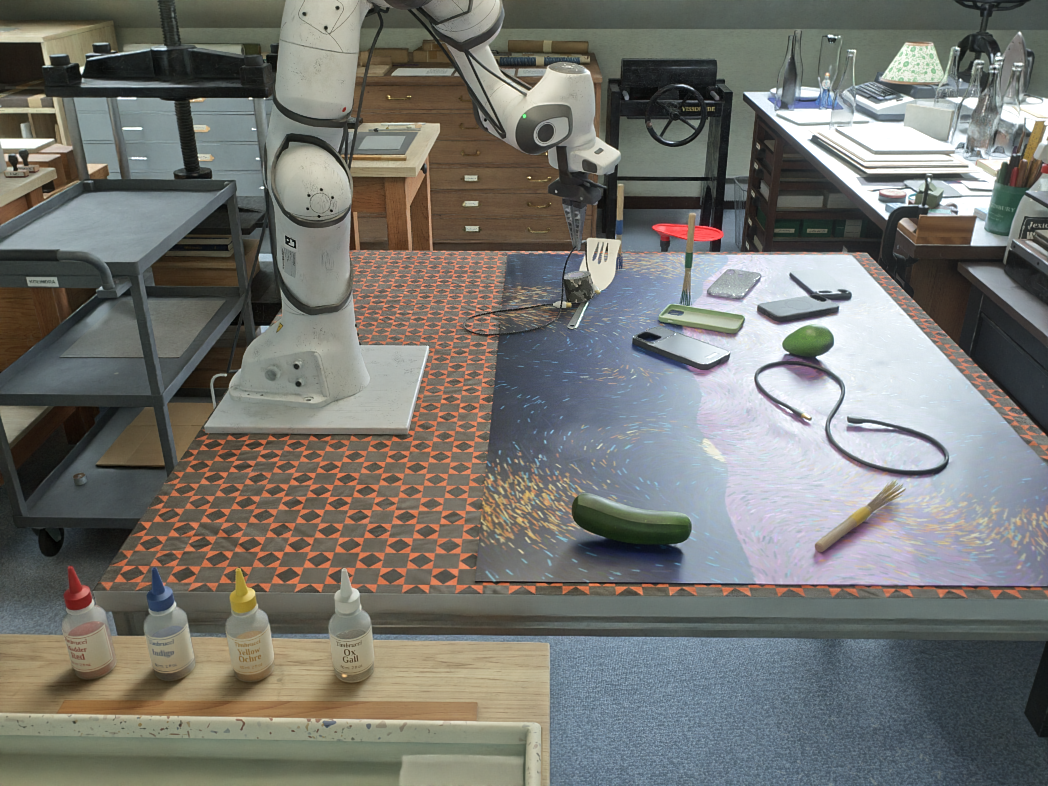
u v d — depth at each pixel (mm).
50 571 2487
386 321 1835
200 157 4617
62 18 5147
